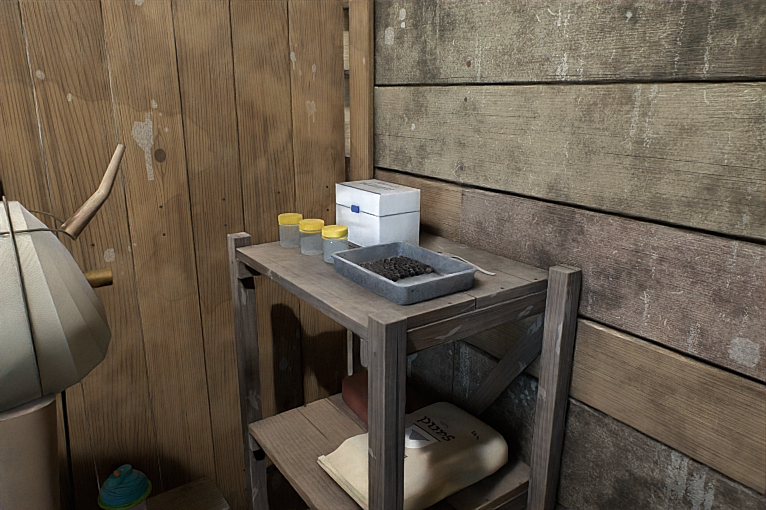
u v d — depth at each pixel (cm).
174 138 116.1
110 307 115.7
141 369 122.8
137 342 120.9
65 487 118.1
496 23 99.3
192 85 116.0
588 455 97.7
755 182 69.3
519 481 104.2
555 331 93.4
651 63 77.9
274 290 139.7
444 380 128.1
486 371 116.0
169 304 123.4
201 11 113.8
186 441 133.7
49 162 103.0
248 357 118.2
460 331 83.8
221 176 124.4
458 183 128.4
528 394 107.2
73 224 70.8
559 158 92.5
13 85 97.0
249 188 129.3
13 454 64.8
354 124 138.0
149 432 127.3
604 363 91.7
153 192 115.8
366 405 119.3
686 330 79.7
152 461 129.4
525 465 108.6
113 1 103.6
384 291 82.8
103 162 108.7
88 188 108.1
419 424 107.3
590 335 93.1
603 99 84.3
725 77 70.5
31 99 99.1
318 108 135.9
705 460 80.3
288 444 114.9
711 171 73.3
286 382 148.5
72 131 104.2
